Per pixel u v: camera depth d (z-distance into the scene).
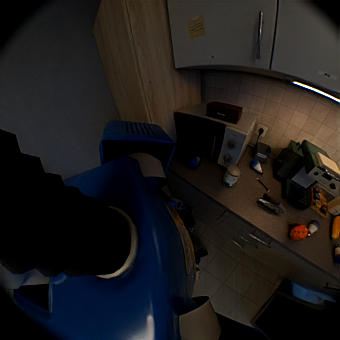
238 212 0.413
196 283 0.673
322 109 0.202
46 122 0.420
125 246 0.065
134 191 0.114
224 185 0.523
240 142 0.424
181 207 0.744
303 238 0.201
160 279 0.054
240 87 0.518
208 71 0.585
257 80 0.408
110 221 0.065
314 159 0.229
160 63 0.404
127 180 0.125
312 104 0.237
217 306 0.444
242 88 0.513
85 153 0.820
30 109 0.277
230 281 0.621
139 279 0.051
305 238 0.215
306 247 0.186
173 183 0.911
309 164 0.249
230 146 0.445
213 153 0.598
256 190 0.470
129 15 0.154
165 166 0.284
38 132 0.392
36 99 0.285
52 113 0.432
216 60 0.302
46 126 0.432
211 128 0.501
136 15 0.166
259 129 0.587
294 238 0.222
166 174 0.899
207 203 0.661
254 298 0.402
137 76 0.377
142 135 0.204
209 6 0.126
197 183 0.557
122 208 0.104
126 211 0.101
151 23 0.224
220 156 0.570
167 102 0.591
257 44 0.147
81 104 0.590
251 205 0.421
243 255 0.795
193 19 0.196
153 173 0.193
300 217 0.292
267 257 0.461
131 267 0.061
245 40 0.173
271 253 0.400
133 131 0.205
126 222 0.084
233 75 0.492
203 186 0.540
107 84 0.661
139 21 0.193
